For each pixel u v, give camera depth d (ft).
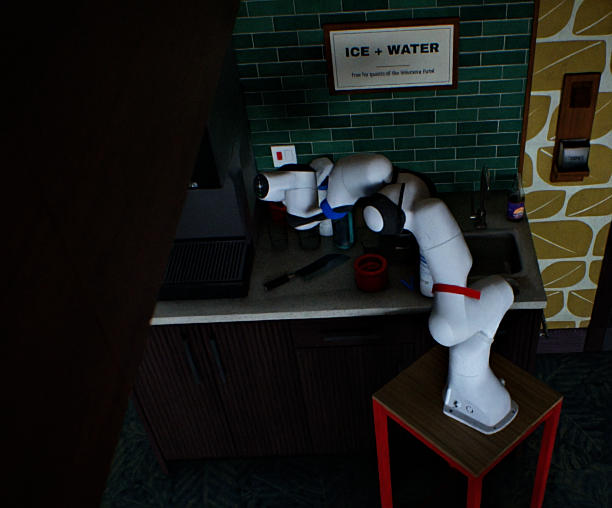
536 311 8.307
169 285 8.181
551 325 11.318
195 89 1.919
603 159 9.271
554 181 9.409
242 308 8.268
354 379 9.119
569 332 11.355
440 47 8.154
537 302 8.121
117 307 1.329
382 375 9.055
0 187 0.950
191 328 8.461
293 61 8.303
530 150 9.171
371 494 10.101
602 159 9.271
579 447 10.453
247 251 8.495
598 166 9.342
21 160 1.006
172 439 9.922
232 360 8.857
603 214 9.865
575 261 10.431
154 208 1.555
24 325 0.997
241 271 8.294
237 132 8.104
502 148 9.107
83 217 1.199
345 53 8.192
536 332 8.542
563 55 8.320
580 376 11.326
